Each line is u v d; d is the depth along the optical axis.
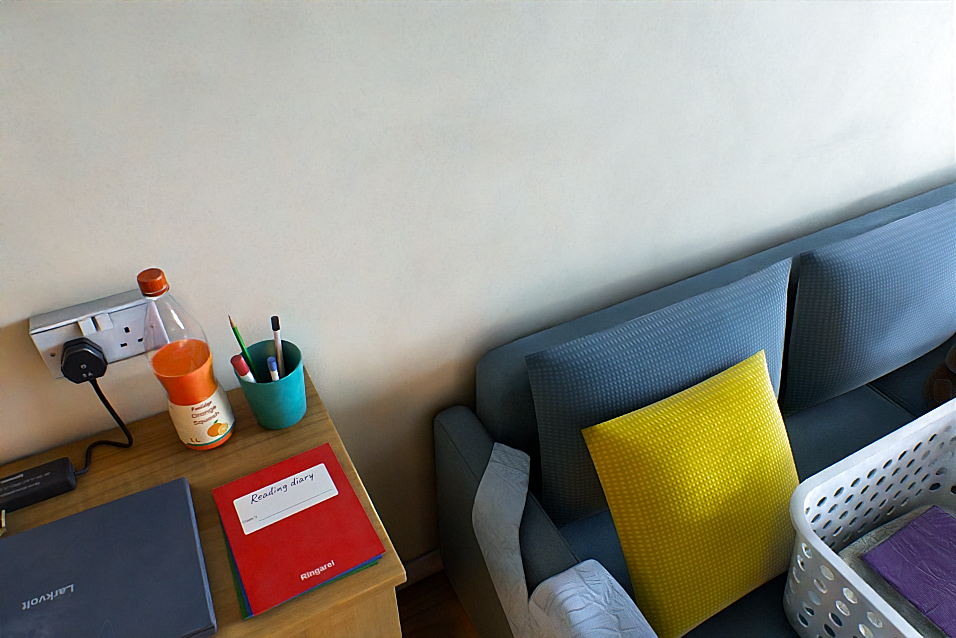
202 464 0.957
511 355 1.252
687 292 1.399
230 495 0.902
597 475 1.190
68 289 0.865
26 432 0.951
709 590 1.088
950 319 1.525
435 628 1.586
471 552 1.305
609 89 1.098
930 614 1.052
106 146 0.791
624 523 1.078
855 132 1.496
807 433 1.474
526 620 1.047
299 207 0.954
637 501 1.060
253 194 0.911
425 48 0.909
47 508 0.900
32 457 0.966
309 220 0.973
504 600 1.118
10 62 0.702
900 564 1.119
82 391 0.956
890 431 1.487
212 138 0.843
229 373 1.059
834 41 1.292
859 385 1.510
